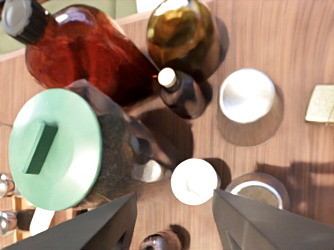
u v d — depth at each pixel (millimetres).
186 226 356
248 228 64
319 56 282
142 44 372
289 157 299
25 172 192
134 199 104
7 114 500
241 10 313
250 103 246
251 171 318
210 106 336
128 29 381
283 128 300
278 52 298
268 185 243
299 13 289
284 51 295
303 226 56
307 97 287
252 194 249
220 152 333
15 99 489
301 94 290
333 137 278
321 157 284
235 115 252
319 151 285
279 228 57
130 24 379
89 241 62
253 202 77
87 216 79
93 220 75
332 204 281
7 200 510
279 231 56
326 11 281
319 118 273
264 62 305
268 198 243
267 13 301
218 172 335
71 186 194
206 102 338
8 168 505
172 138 360
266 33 302
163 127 364
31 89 470
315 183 288
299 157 294
